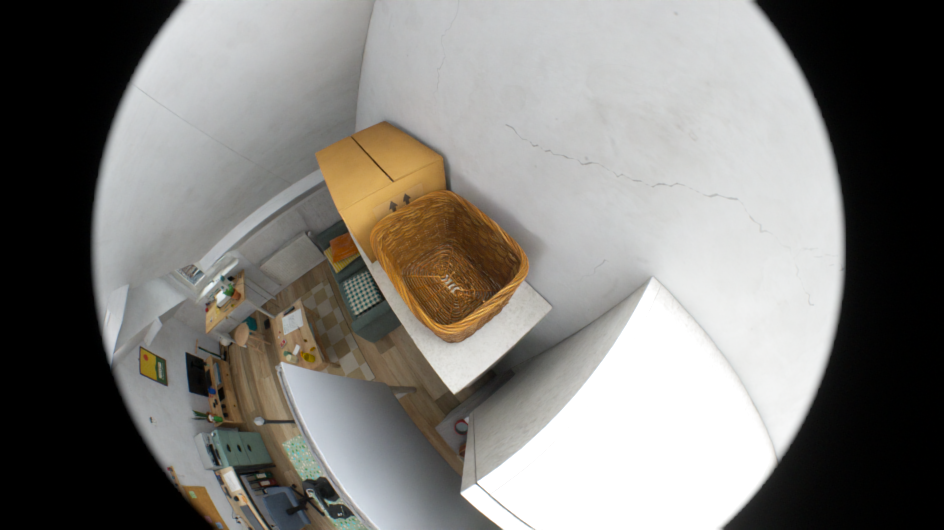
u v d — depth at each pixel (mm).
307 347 1678
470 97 326
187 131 208
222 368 1450
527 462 128
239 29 122
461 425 1023
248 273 1935
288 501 572
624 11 88
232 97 282
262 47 223
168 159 190
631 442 122
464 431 992
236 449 740
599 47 136
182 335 1098
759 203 76
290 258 2235
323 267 2701
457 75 313
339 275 2150
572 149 244
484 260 514
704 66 67
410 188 481
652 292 215
